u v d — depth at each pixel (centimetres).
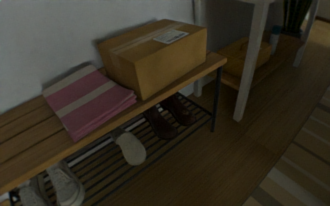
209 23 103.6
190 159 87.1
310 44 170.9
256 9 64.2
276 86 123.6
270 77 132.3
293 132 92.6
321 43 171.8
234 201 70.2
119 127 87.8
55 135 45.9
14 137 46.4
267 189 71.7
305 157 80.2
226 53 97.0
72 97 54.6
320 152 80.8
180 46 54.6
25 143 44.5
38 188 63.8
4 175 37.1
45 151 42.1
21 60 53.9
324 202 63.1
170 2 80.2
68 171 69.4
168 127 81.5
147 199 74.3
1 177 36.7
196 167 83.6
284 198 67.8
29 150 42.6
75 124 45.3
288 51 115.7
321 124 93.6
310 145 84.7
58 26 56.7
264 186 72.8
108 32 69.0
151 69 50.2
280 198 68.1
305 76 129.8
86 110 49.2
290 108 106.2
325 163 76.1
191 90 124.3
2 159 40.7
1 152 42.5
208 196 73.0
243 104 93.9
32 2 48.4
